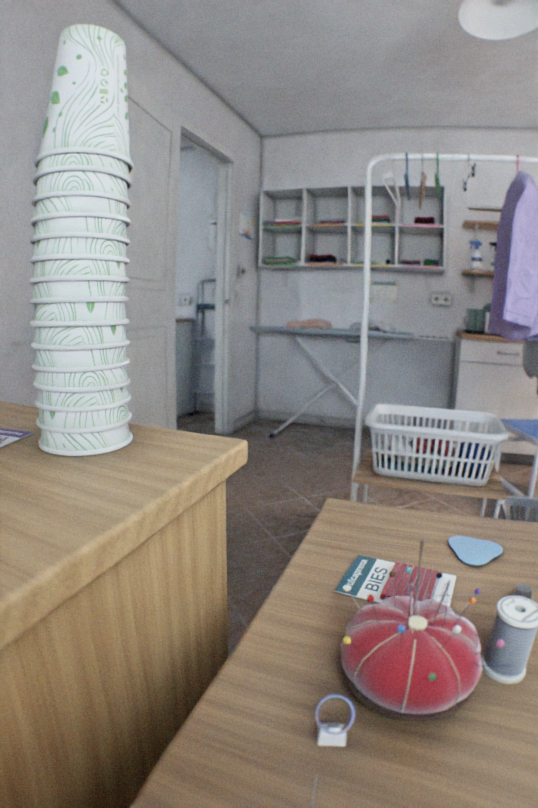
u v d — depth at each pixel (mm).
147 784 167
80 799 198
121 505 238
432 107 2625
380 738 194
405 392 3379
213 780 171
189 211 3771
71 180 279
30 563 172
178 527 295
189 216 3779
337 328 3488
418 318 3255
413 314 3264
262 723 205
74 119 272
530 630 216
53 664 181
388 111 2776
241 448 360
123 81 295
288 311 3606
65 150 272
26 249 1469
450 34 1794
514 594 289
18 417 413
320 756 184
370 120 2966
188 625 315
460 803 160
